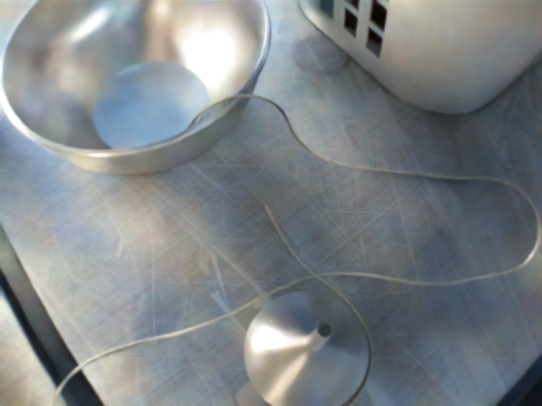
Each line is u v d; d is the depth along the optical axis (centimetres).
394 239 42.0
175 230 41.7
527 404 41.8
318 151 45.4
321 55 50.3
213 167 44.3
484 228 42.8
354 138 46.1
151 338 37.5
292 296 38.1
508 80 42.0
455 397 36.5
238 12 43.6
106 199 42.6
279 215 42.6
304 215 42.7
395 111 47.7
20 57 38.8
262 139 45.7
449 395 36.6
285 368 33.5
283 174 44.3
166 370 36.8
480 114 48.1
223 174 44.0
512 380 37.0
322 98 47.9
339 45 50.3
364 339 37.0
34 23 39.7
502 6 29.1
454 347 38.2
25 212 41.8
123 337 37.7
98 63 47.0
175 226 41.8
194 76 48.3
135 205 42.5
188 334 38.1
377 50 50.5
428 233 42.4
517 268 40.9
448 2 31.8
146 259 40.5
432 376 37.2
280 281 40.2
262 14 38.9
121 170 36.2
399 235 42.2
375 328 38.8
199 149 37.6
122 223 41.8
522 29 31.1
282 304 37.3
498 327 39.0
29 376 35.8
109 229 41.5
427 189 44.2
